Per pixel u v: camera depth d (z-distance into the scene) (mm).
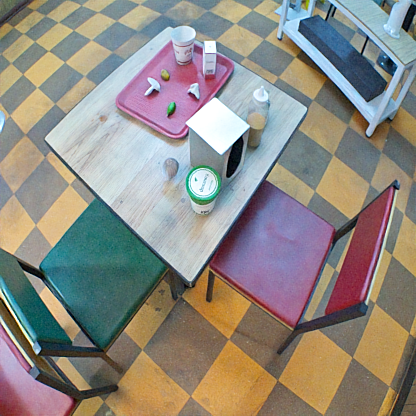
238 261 1122
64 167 1845
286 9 2170
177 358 1402
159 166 946
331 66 2083
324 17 2656
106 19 2546
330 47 2030
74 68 2249
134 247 1137
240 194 910
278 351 1385
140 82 1099
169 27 1258
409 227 1705
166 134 974
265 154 973
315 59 2141
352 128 2027
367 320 1470
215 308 1509
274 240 1158
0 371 902
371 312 1488
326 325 853
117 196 901
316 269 1110
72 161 952
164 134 975
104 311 1033
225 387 1347
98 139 990
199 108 1038
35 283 1527
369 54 2447
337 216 1732
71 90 2139
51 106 2073
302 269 1110
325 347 1420
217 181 808
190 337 1446
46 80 2202
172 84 1095
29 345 762
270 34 2452
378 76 1933
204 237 852
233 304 1518
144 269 1103
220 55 1145
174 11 2579
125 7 2630
